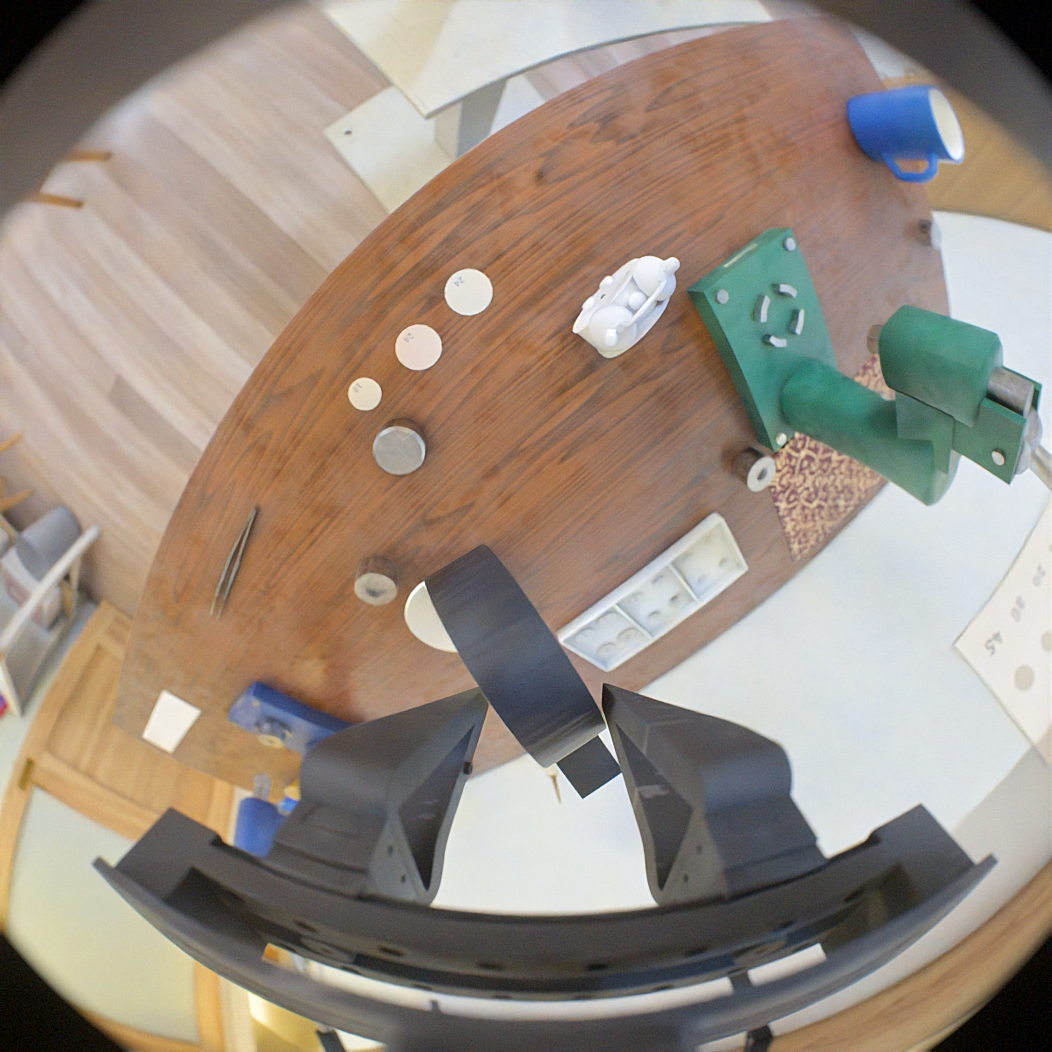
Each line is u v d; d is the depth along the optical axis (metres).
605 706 0.123
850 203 0.199
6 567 0.617
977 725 0.176
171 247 0.657
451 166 0.167
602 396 0.263
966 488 0.307
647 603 0.387
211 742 0.410
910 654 0.283
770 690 0.387
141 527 1.060
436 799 0.085
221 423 0.213
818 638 0.382
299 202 0.723
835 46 0.100
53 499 0.861
